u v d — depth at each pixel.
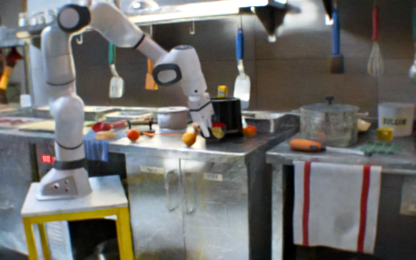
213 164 1.640
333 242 1.435
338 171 1.386
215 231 1.689
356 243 1.391
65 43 1.504
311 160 1.484
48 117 2.670
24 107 2.847
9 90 7.177
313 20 1.993
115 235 2.488
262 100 2.185
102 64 2.636
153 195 1.803
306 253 2.214
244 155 1.547
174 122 2.076
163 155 1.714
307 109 1.625
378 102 1.918
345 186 1.384
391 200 1.961
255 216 1.672
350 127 1.584
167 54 1.658
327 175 1.406
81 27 1.453
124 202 1.512
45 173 2.150
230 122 1.800
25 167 2.191
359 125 1.788
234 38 2.198
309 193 1.446
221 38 2.232
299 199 1.467
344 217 1.403
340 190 1.394
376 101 1.922
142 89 2.523
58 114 1.474
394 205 1.958
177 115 2.076
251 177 1.613
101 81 2.663
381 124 1.776
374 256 1.876
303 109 1.637
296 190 1.467
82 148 1.595
